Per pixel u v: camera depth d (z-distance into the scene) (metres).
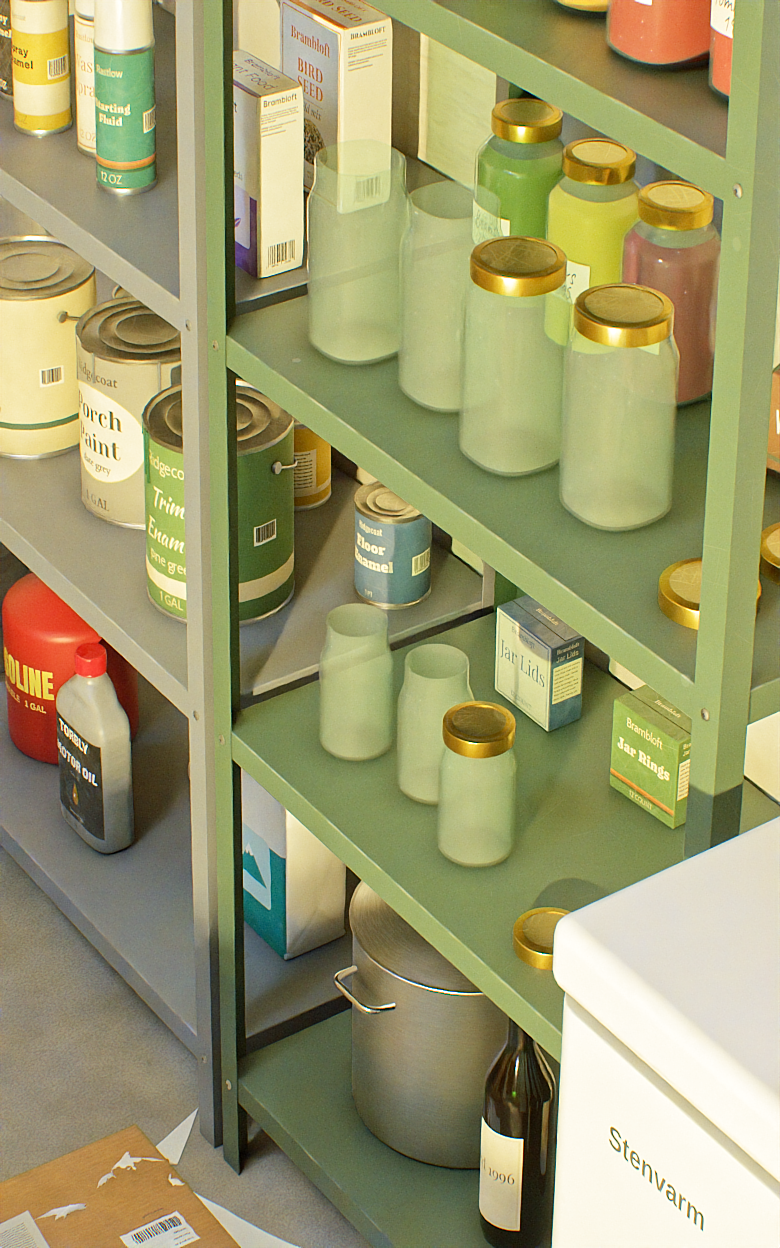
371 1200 3.139
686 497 2.652
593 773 3.049
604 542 2.584
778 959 2.207
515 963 2.788
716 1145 2.143
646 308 2.545
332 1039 3.360
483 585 3.314
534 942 2.788
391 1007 3.107
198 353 2.959
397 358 2.869
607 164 2.802
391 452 2.713
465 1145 3.163
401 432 2.745
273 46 3.476
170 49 3.541
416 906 2.867
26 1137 3.402
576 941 2.232
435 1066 3.123
